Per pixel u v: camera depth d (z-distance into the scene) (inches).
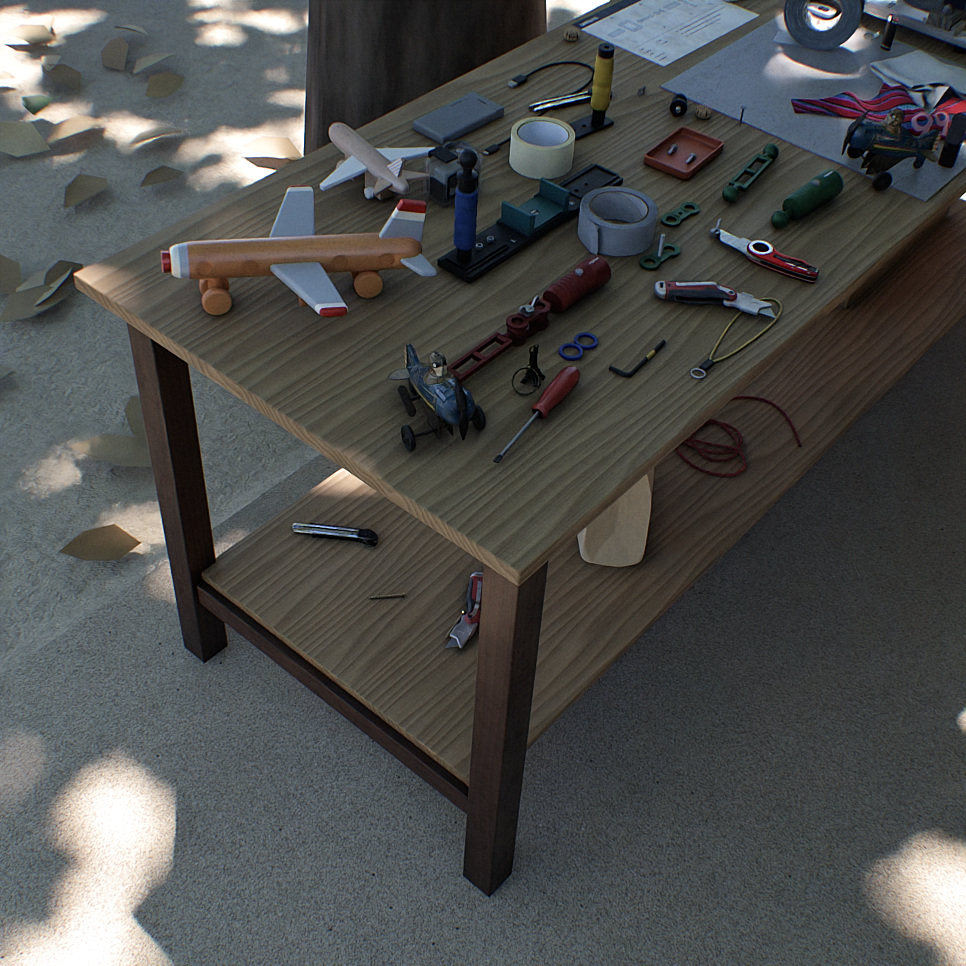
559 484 59.33
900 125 77.44
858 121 76.86
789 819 83.87
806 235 74.87
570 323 67.91
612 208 74.61
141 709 87.49
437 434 61.33
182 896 78.11
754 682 91.58
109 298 67.60
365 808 82.96
